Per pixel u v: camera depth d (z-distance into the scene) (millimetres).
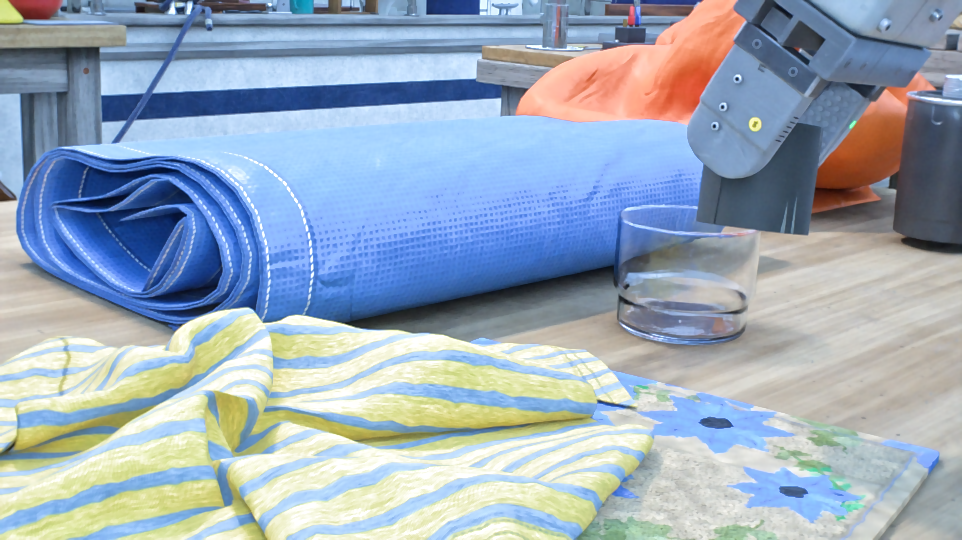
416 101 3934
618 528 471
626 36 1564
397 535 426
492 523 419
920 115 987
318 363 576
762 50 516
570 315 770
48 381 575
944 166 979
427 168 728
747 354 708
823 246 1002
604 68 1213
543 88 1197
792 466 538
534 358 660
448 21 3927
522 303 793
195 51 3320
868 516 491
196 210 682
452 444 538
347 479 444
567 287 837
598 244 819
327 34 3639
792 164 540
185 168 671
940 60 1294
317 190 667
